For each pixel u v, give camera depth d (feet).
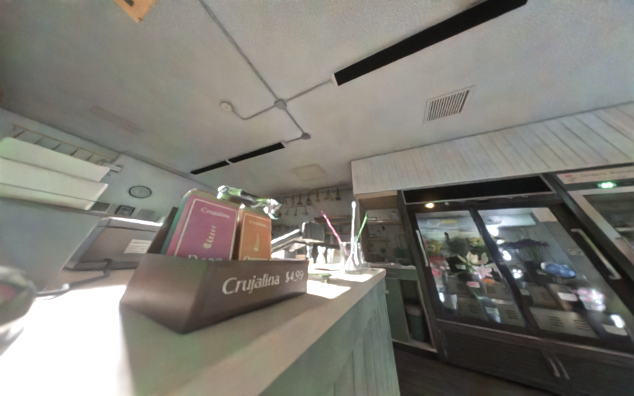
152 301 0.384
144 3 1.776
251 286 0.450
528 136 5.912
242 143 8.175
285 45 4.216
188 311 0.319
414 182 6.938
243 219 0.790
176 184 11.892
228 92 5.564
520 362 3.776
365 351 1.019
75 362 0.219
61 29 4.152
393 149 7.978
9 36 4.359
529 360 3.737
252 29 3.947
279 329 0.353
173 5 3.628
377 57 4.205
